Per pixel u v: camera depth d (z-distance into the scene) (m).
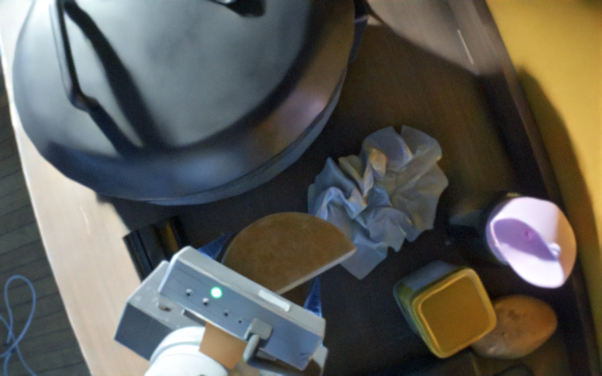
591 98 0.442
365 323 0.627
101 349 0.623
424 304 0.515
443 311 0.514
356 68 0.652
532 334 0.550
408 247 0.634
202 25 0.415
